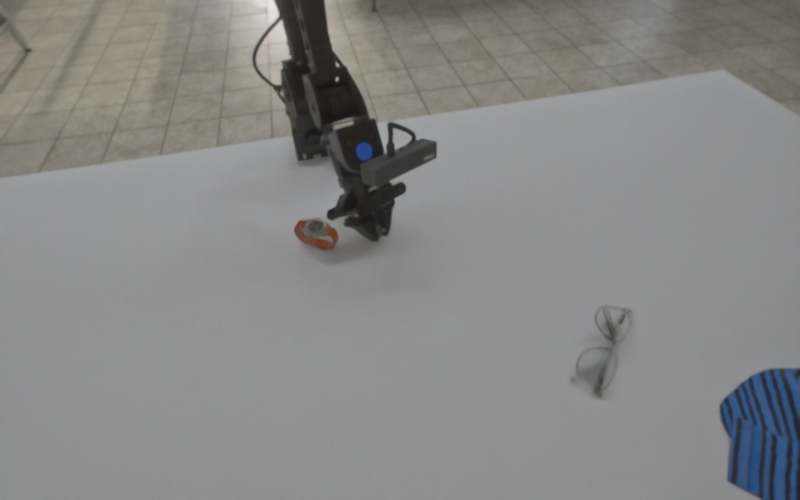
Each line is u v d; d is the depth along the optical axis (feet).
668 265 1.964
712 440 1.467
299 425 1.536
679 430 1.490
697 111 2.782
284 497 1.385
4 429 1.563
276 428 1.531
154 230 2.220
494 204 2.269
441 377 1.641
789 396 1.511
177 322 1.841
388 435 1.504
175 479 1.431
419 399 1.587
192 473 1.442
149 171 2.553
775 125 2.647
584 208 2.228
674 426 1.499
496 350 1.709
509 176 2.417
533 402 1.566
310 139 2.407
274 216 2.260
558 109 2.859
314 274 1.994
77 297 1.947
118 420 1.568
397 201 2.307
